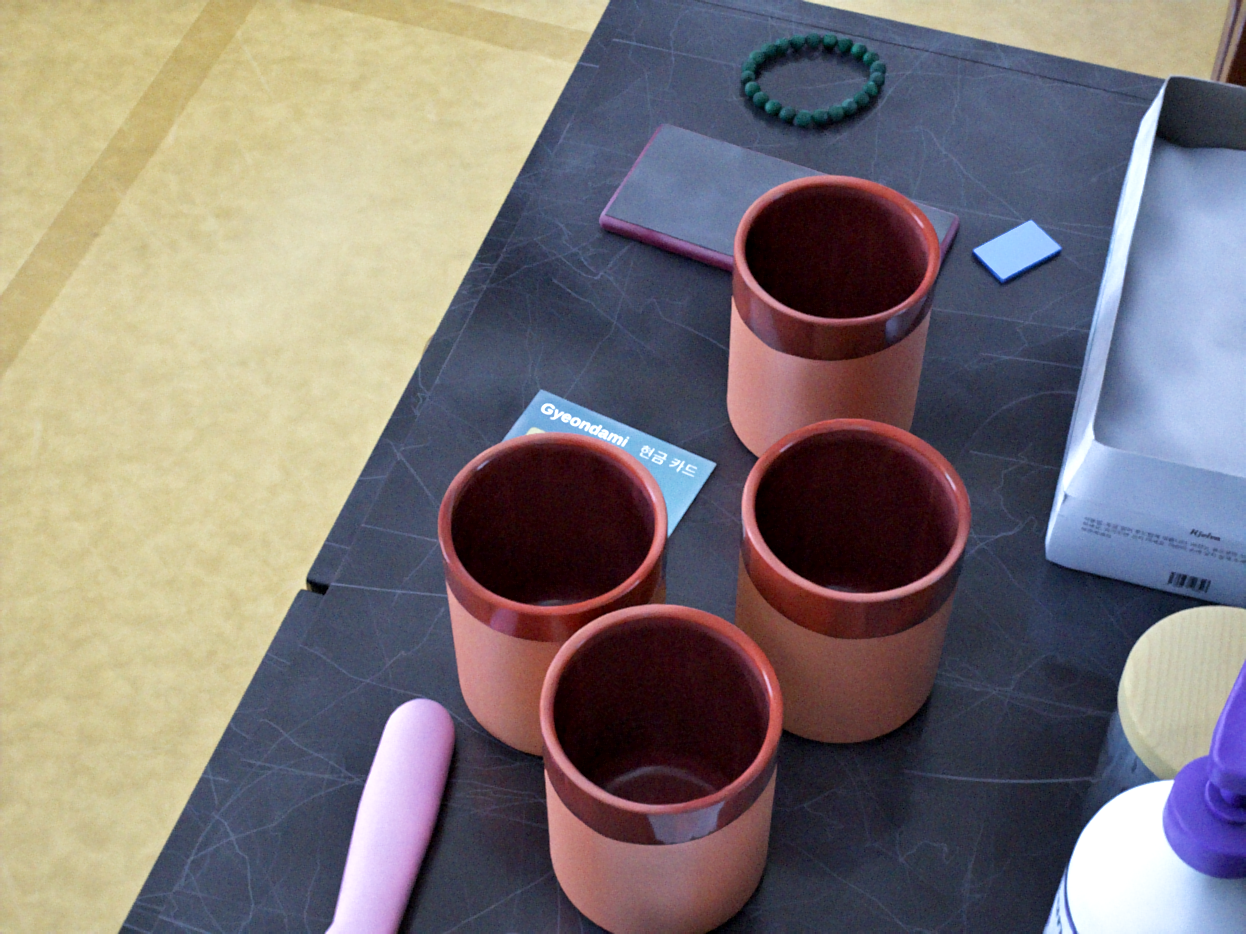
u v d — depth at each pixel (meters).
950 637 0.836
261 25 1.788
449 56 1.764
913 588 0.726
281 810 0.789
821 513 0.809
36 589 1.433
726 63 1.044
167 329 1.578
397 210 1.654
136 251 1.627
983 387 0.916
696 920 0.741
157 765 1.349
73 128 1.711
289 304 1.593
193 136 1.705
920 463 0.769
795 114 1.014
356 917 0.743
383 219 1.648
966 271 0.958
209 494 1.483
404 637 0.837
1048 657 0.831
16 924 1.282
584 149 1.007
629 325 0.938
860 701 0.777
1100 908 0.626
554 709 0.704
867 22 1.063
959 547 0.737
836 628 0.739
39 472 1.495
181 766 1.349
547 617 0.721
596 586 0.832
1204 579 0.835
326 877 0.772
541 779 0.797
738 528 0.869
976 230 0.974
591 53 1.078
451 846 0.780
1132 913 0.619
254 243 1.632
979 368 0.922
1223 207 0.942
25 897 1.293
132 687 1.385
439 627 0.839
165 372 1.552
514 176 1.677
